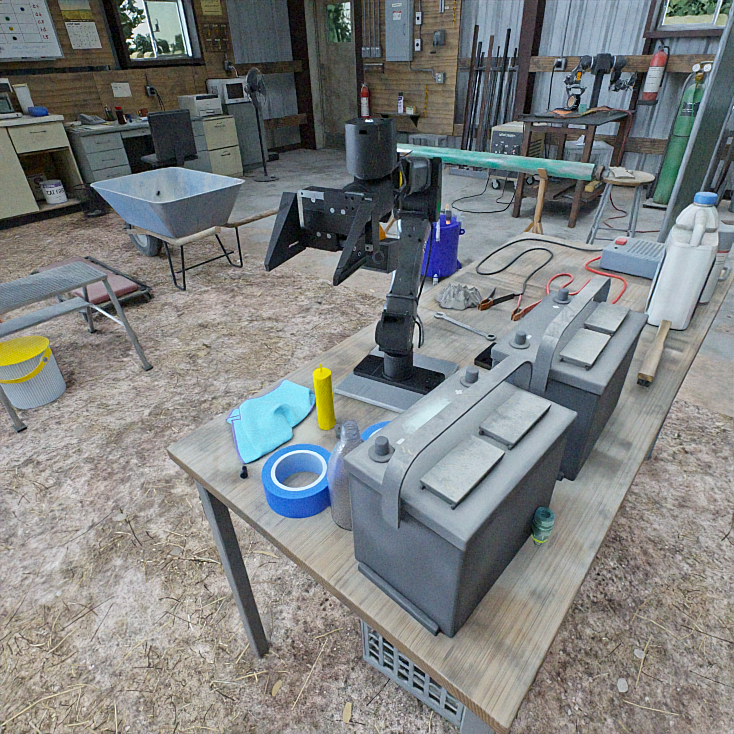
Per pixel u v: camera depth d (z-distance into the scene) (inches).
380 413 36.71
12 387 84.50
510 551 24.75
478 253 145.13
